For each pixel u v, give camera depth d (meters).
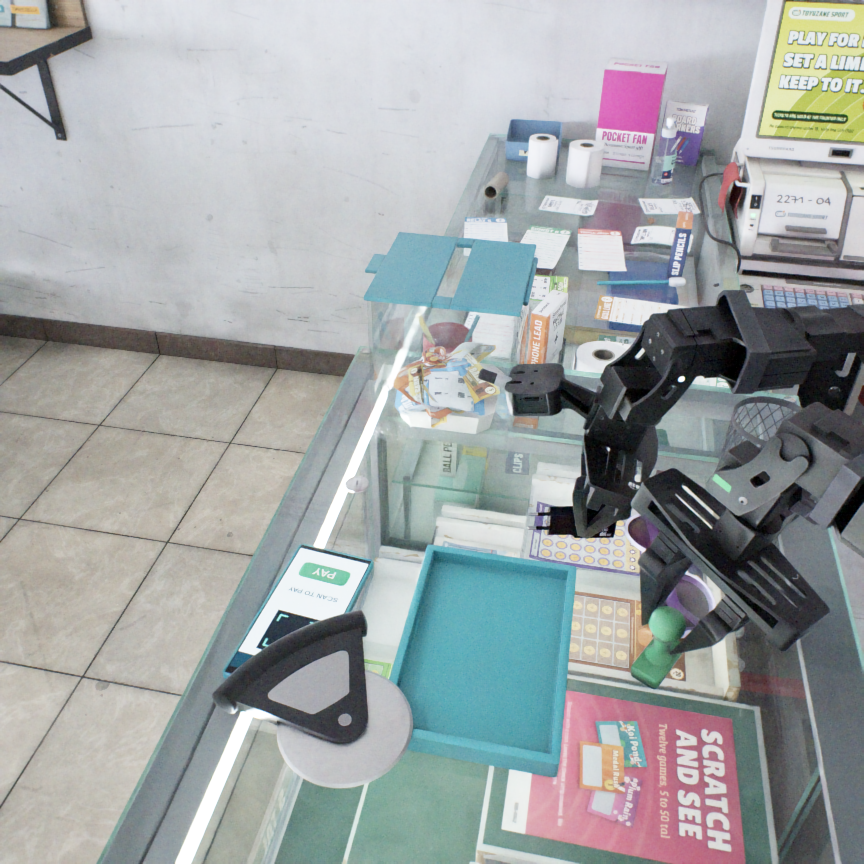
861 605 0.934
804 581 0.595
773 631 0.572
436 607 0.731
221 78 2.159
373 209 2.291
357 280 2.434
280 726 0.620
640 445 0.735
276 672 0.652
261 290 2.521
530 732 0.635
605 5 1.883
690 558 0.613
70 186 2.439
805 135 1.602
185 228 2.446
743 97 1.938
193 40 2.115
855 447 0.507
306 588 0.743
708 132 1.999
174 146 2.298
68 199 2.467
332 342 2.582
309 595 0.736
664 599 0.673
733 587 0.593
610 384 0.693
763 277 1.624
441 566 0.769
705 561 0.587
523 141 2.026
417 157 2.179
